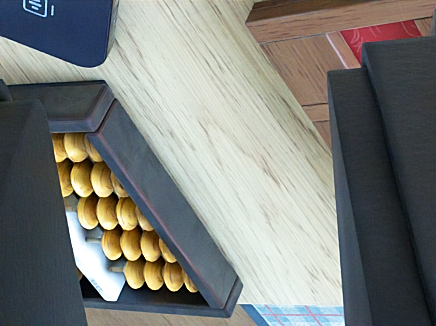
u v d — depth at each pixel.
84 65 0.657
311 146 0.671
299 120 0.656
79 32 0.635
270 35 0.585
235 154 0.702
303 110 0.623
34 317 0.059
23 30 0.651
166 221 0.733
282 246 0.764
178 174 0.740
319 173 0.688
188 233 0.754
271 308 2.408
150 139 0.721
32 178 0.062
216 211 0.759
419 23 0.543
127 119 0.700
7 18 0.648
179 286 0.800
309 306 2.348
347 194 0.053
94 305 0.851
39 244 0.062
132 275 0.808
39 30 0.646
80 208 0.764
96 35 0.632
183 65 0.653
